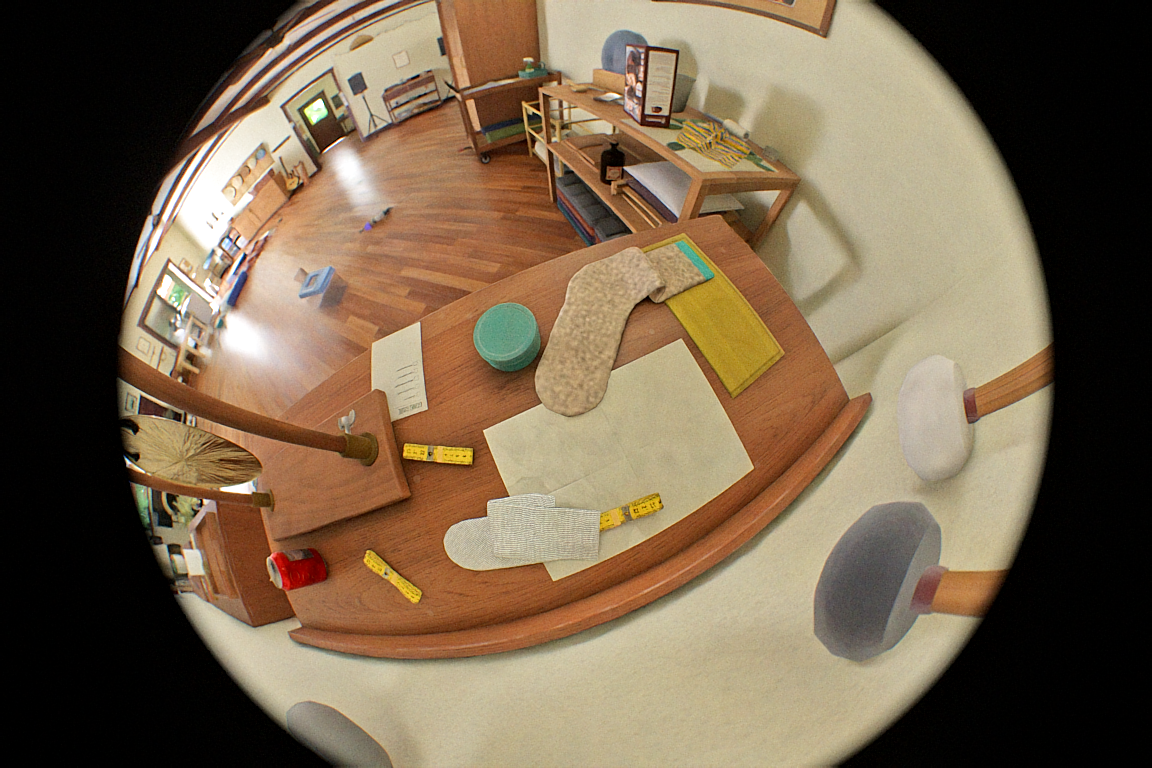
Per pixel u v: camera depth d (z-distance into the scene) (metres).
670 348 0.357
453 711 0.082
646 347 0.358
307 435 0.171
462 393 0.335
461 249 1.466
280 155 1.672
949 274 0.209
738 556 0.229
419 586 0.240
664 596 0.228
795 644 0.073
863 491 0.162
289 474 0.249
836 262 0.628
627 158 1.104
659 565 0.256
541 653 0.185
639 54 0.378
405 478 0.285
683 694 0.080
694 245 0.424
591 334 0.357
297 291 1.456
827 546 0.142
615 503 0.290
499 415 0.326
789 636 0.083
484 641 0.187
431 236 1.529
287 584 0.127
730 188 0.552
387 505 0.278
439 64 2.369
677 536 0.275
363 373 0.344
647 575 0.245
